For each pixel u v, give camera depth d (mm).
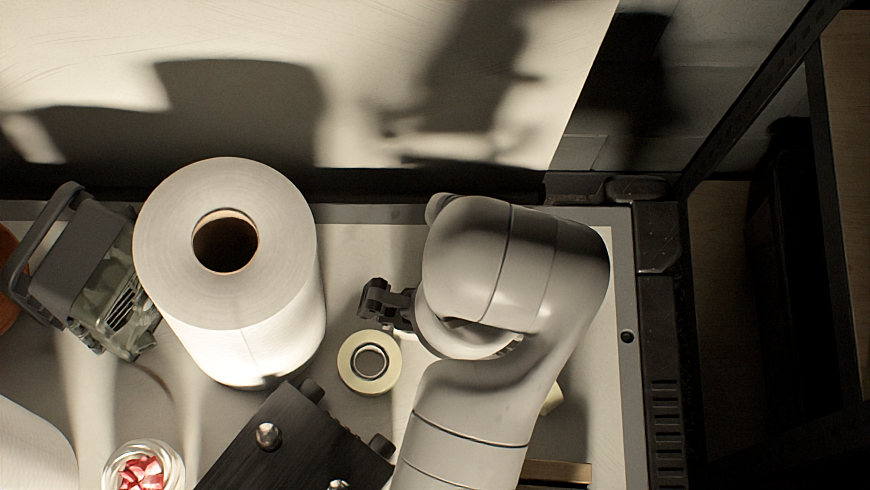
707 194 1678
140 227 789
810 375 1379
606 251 645
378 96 925
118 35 824
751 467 1376
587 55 860
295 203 801
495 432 629
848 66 1183
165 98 926
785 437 1266
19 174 1086
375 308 857
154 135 998
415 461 640
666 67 1364
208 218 799
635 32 1281
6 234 970
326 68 876
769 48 1323
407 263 1033
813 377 1379
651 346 1026
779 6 1230
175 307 775
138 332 959
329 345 1007
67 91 912
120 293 864
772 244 1544
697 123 1527
